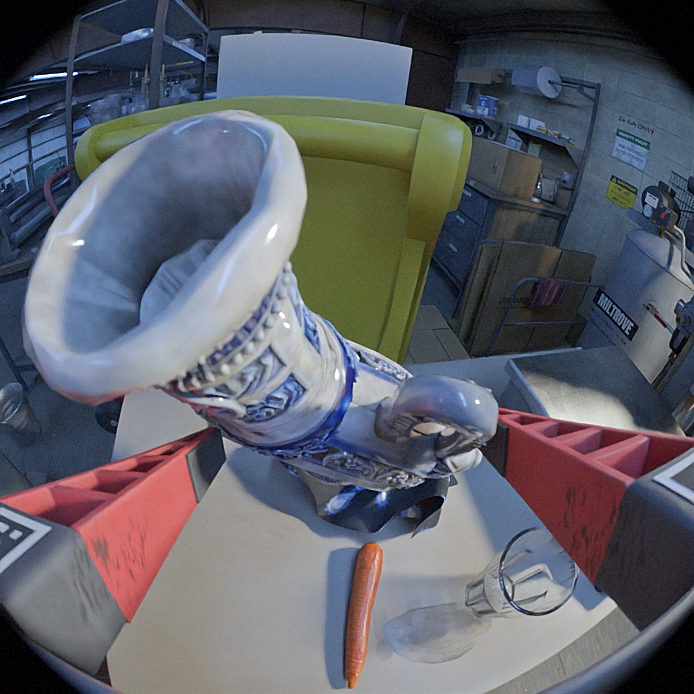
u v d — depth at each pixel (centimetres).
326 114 51.2
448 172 40.1
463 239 223.9
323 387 9.5
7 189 208.2
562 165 193.1
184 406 45.1
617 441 5.8
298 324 7.3
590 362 47.5
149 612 23.5
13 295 209.6
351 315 78.7
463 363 57.9
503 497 38.9
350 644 23.7
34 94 487.6
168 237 6.3
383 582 30.5
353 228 65.0
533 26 154.9
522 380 43.1
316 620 26.6
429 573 31.4
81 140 48.3
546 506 6.0
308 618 26.7
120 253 5.7
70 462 118.2
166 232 6.2
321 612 27.4
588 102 148.6
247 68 120.7
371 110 49.0
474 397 7.1
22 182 255.7
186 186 5.7
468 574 31.1
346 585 30.0
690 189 76.9
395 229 62.8
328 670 22.3
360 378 11.6
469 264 197.7
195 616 24.7
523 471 7.2
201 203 6.0
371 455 11.5
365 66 131.7
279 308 5.6
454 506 37.9
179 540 30.9
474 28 220.3
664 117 92.4
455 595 29.2
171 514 6.6
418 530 32.5
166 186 5.6
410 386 7.9
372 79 137.5
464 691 19.8
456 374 55.6
